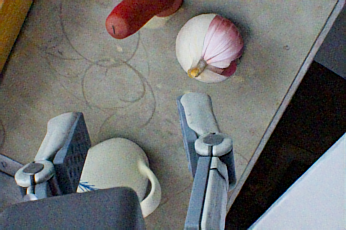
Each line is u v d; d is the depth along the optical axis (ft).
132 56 1.415
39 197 0.414
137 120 1.555
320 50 4.219
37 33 1.497
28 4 1.368
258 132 1.409
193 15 1.267
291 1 1.153
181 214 1.744
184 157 1.575
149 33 1.348
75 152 0.515
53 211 0.225
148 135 1.576
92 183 1.357
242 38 1.254
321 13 1.144
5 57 1.526
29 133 1.790
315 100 4.565
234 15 1.225
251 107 1.367
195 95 0.551
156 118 1.521
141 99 1.498
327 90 4.461
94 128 1.649
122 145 1.548
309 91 4.533
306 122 4.739
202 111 0.517
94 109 1.597
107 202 0.225
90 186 1.347
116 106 1.553
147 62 1.408
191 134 0.475
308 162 4.976
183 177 1.630
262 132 1.403
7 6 1.259
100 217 0.215
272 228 1.732
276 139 4.986
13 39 1.469
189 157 0.474
